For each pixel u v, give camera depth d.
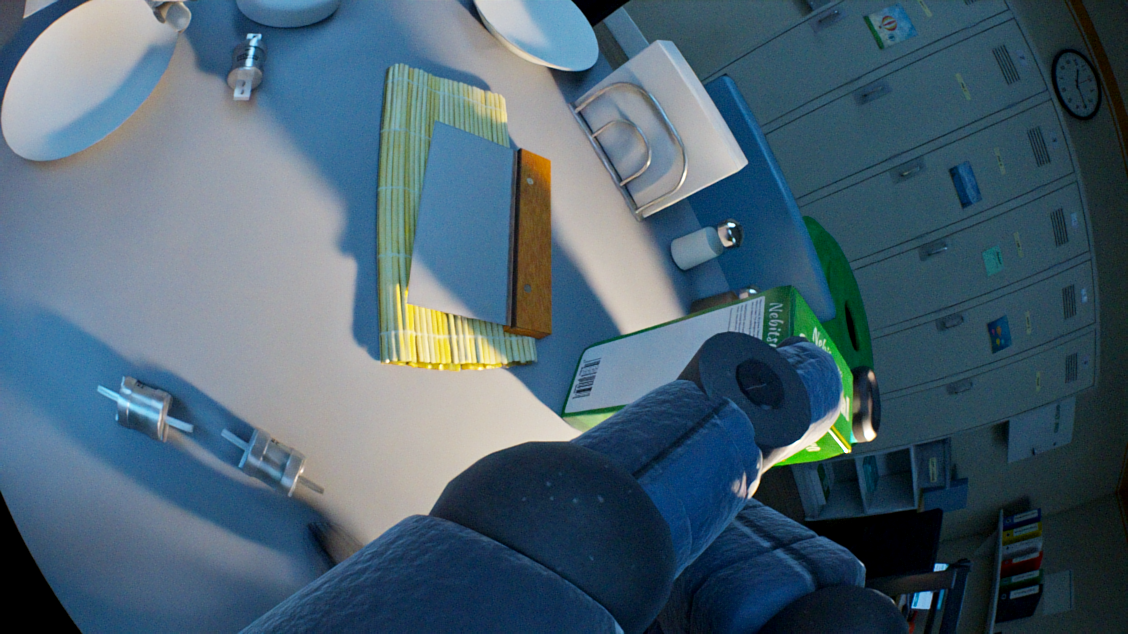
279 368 0.236
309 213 0.272
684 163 0.417
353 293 0.279
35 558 0.074
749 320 0.255
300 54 0.288
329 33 0.309
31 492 0.091
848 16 1.087
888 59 1.061
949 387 1.280
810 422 0.052
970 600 1.112
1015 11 0.559
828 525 2.267
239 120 0.248
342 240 0.283
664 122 0.417
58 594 0.076
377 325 0.284
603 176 0.469
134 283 0.183
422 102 0.339
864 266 1.442
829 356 0.060
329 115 0.296
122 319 0.173
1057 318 0.814
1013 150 0.816
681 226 0.536
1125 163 0.462
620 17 2.043
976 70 0.814
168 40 0.202
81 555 0.104
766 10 1.567
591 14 0.632
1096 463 0.751
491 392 0.323
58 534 0.097
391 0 0.359
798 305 0.243
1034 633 0.536
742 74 1.480
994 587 0.955
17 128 0.106
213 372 0.208
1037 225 0.820
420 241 0.298
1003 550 1.055
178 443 0.181
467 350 0.311
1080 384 0.729
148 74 0.194
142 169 0.194
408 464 0.270
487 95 0.386
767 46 1.360
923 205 1.184
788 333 0.226
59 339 0.136
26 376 0.111
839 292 0.925
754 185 0.619
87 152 0.162
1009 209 0.906
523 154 0.372
